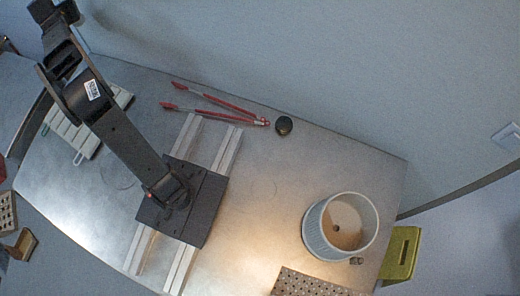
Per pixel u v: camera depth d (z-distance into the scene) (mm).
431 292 1369
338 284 652
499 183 1609
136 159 485
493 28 305
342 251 540
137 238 650
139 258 633
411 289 1386
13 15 848
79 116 350
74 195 725
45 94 874
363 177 752
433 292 1368
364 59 529
